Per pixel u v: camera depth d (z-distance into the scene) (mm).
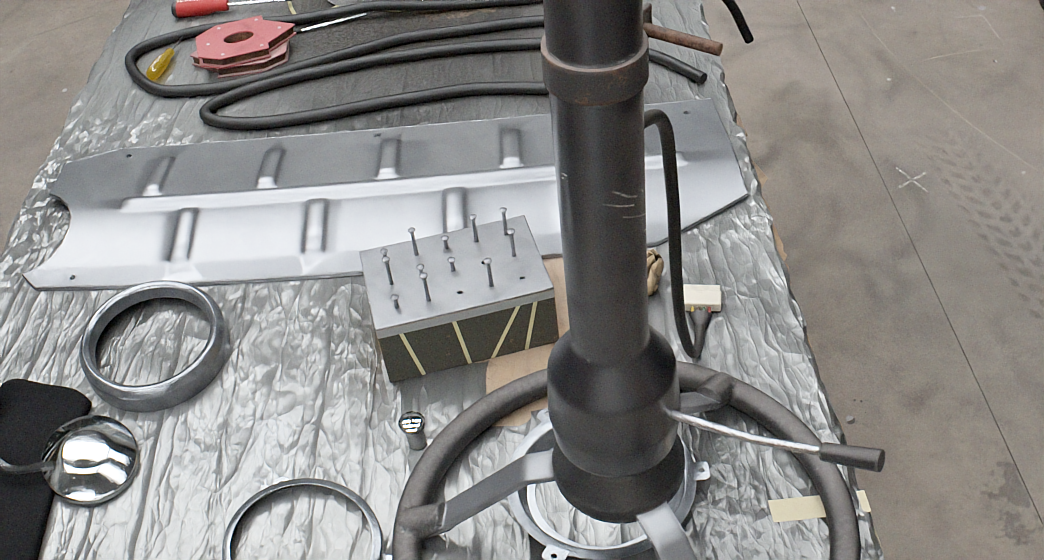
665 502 736
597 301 636
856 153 2616
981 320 2120
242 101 1358
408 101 1365
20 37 2892
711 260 1145
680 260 792
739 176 1255
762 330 1055
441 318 949
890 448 1828
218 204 1145
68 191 1137
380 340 932
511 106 1383
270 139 1281
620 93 559
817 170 2552
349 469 866
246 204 1152
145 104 1335
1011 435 1852
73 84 2693
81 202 1121
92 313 988
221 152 1248
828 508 843
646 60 570
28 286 1006
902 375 1986
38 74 2722
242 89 1355
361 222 1148
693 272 1127
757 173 1348
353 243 1122
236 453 862
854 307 2149
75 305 994
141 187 1160
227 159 1234
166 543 760
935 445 1834
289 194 1166
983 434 1855
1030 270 2254
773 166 2560
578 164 583
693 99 1415
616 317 645
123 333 971
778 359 1021
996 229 2374
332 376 961
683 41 594
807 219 2392
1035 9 3295
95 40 2905
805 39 3086
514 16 1586
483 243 1036
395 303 946
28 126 2500
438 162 1249
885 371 1995
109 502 784
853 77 2918
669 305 1082
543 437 901
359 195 1183
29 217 1106
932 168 2571
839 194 2474
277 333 1003
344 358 984
